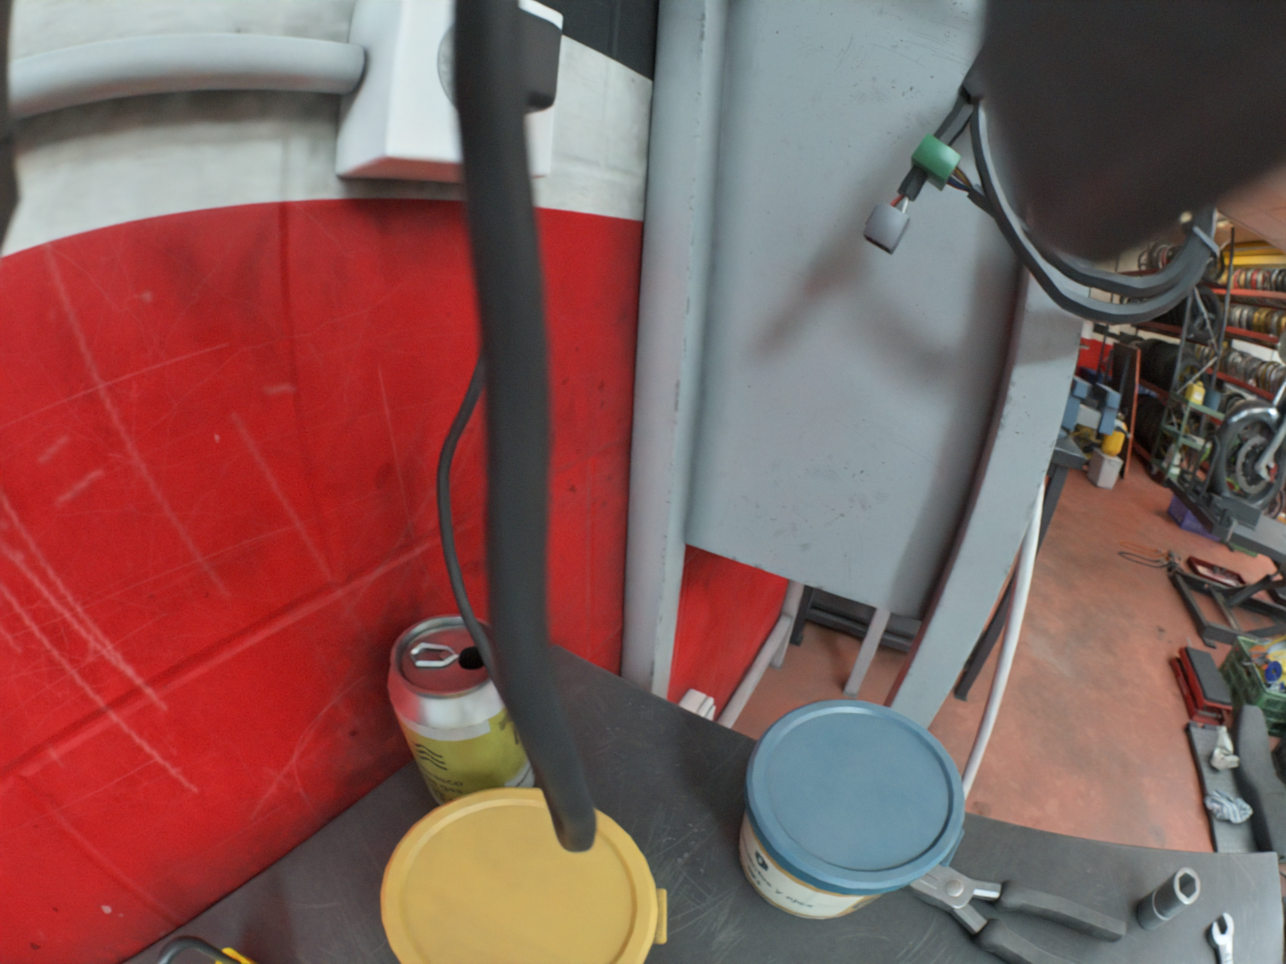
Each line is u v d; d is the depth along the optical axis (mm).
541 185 249
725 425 400
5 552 66
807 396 357
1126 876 147
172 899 109
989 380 283
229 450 148
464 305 233
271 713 178
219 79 84
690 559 610
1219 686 960
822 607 1551
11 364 62
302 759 195
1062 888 162
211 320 129
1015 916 157
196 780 139
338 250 166
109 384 99
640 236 344
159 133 84
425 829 157
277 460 168
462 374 245
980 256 260
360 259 176
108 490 105
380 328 196
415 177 175
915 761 203
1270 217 1399
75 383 87
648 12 264
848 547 376
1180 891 102
